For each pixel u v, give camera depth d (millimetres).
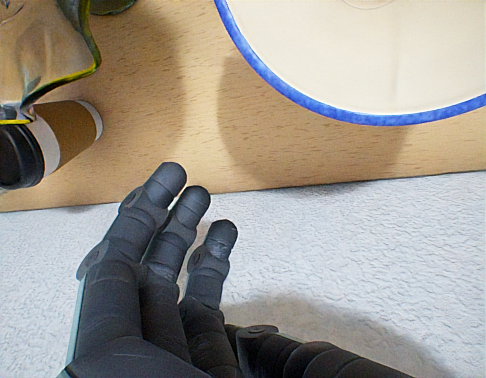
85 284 87
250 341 111
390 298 157
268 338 106
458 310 142
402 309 149
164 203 120
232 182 310
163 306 100
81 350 65
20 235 350
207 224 273
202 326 109
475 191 224
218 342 103
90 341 66
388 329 141
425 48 142
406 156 254
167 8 253
